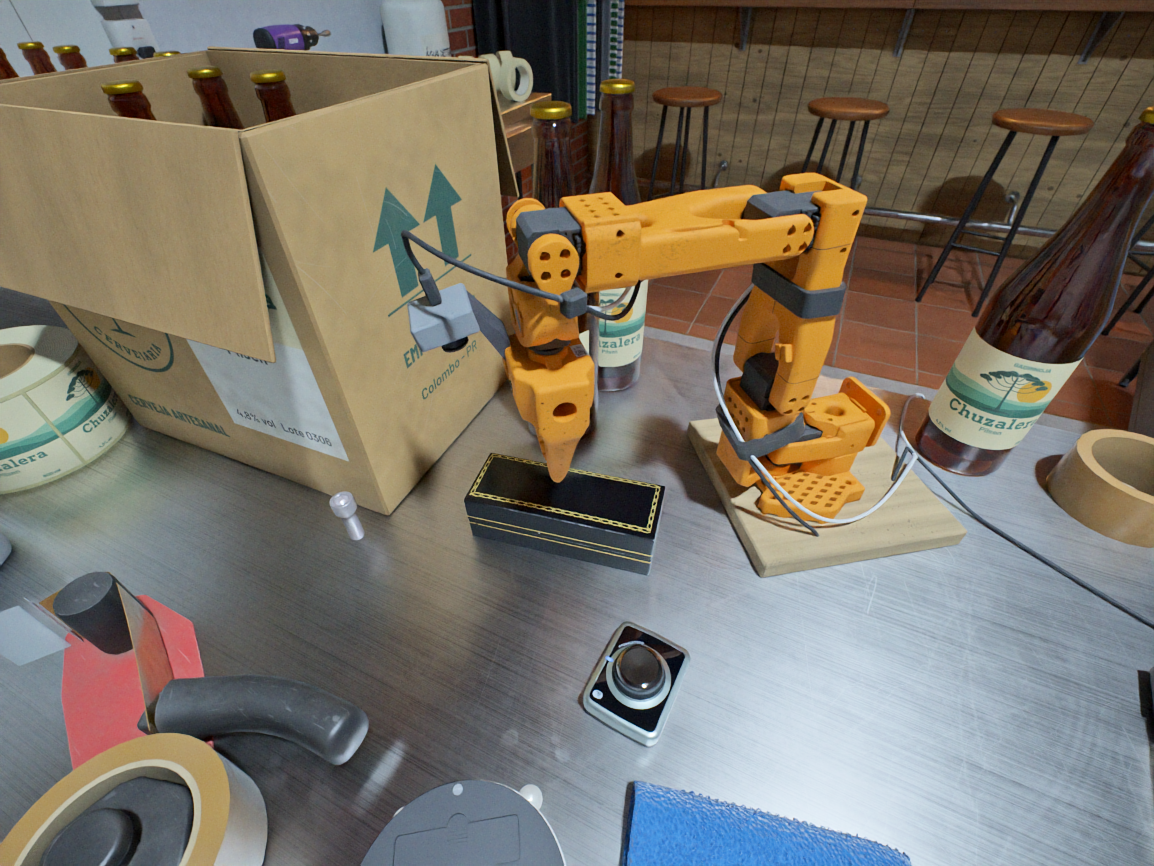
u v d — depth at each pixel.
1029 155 2.542
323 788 0.316
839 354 2.179
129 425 0.569
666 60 2.933
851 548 0.416
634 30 2.910
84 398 0.513
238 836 0.269
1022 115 2.033
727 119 2.980
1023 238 2.745
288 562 0.436
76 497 0.493
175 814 0.268
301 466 0.475
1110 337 2.244
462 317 0.296
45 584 0.424
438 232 0.432
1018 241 2.761
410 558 0.437
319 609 0.404
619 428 0.553
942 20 2.392
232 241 0.293
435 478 0.504
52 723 0.346
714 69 2.865
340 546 0.447
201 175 0.283
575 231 0.258
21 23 1.035
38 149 0.325
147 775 0.289
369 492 0.454
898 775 0.317
